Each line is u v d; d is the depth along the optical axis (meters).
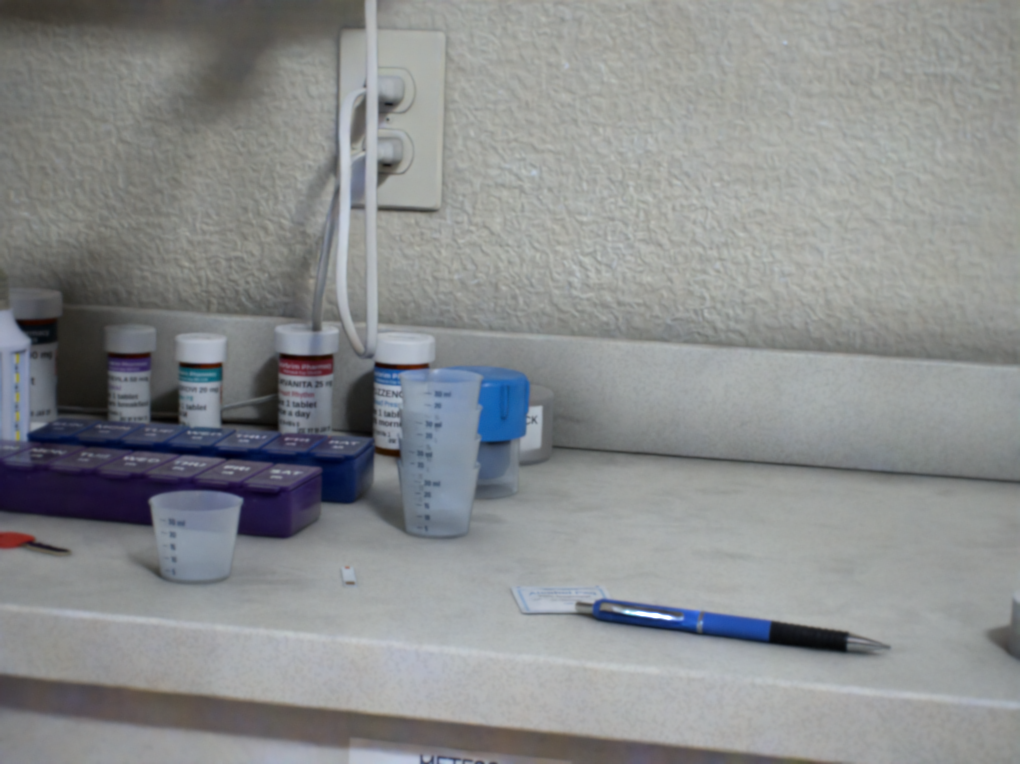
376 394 1.289
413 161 1.356
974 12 1.270
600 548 1.076
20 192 1.426
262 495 1.104
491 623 0.933
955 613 0.975
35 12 1.404
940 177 1.289
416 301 1.375
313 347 1.298
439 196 1.358
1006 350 1.296
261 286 1.397
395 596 0.973
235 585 0.982
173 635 0.922
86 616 0.930
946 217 1.292
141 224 1.410
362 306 1.384
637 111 1.324
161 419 1.384
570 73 1.330
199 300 1.409
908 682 0.867
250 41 1.374
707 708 0.873
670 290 1.337
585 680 0.883
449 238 1.364
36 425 1.274
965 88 1.278
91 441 1.179
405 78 1.348
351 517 1.126
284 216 1.387
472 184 1.355
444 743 0.924
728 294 1.329
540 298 1.356
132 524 1.094
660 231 1.333
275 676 0.914
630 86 1.323
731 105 1.311
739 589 1.005
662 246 1.334
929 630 0.945
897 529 1.139
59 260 1.427
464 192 1.357
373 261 1.159
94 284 1.424
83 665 0.934
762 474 1.272
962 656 0.907
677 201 1.327
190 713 0.949
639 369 1.312
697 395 1.307
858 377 1.283
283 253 1.391
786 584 1.017
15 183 1.425
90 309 1.389
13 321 1.187
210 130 1.389
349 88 1.358
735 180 1.317
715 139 1.316
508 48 1.337
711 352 1.301
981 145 1.281
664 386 1.310
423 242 1.368
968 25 1.272
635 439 1.320
